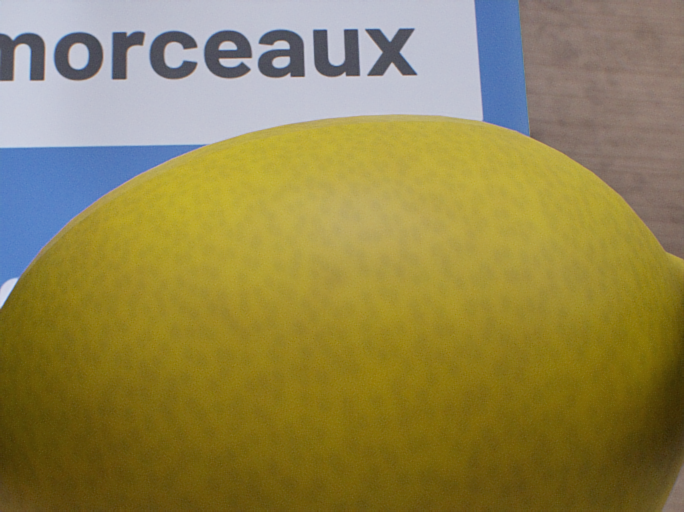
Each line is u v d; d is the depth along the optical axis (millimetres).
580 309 141
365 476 135
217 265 139
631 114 327
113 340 139
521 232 142
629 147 325
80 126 263
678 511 300
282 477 134
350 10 272
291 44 269
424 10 273
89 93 265
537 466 138
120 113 264
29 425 142
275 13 271
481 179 145
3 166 260
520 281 140
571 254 143
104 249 145
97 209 152
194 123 264
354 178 144
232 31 270
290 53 269
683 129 326
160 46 268
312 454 134
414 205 142
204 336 136
